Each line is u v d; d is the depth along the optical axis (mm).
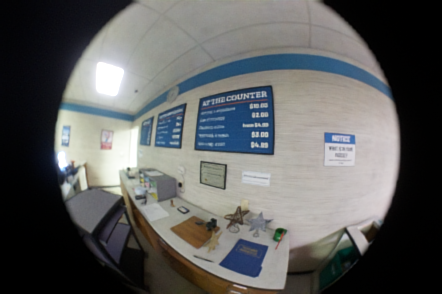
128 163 2649
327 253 320
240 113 903
